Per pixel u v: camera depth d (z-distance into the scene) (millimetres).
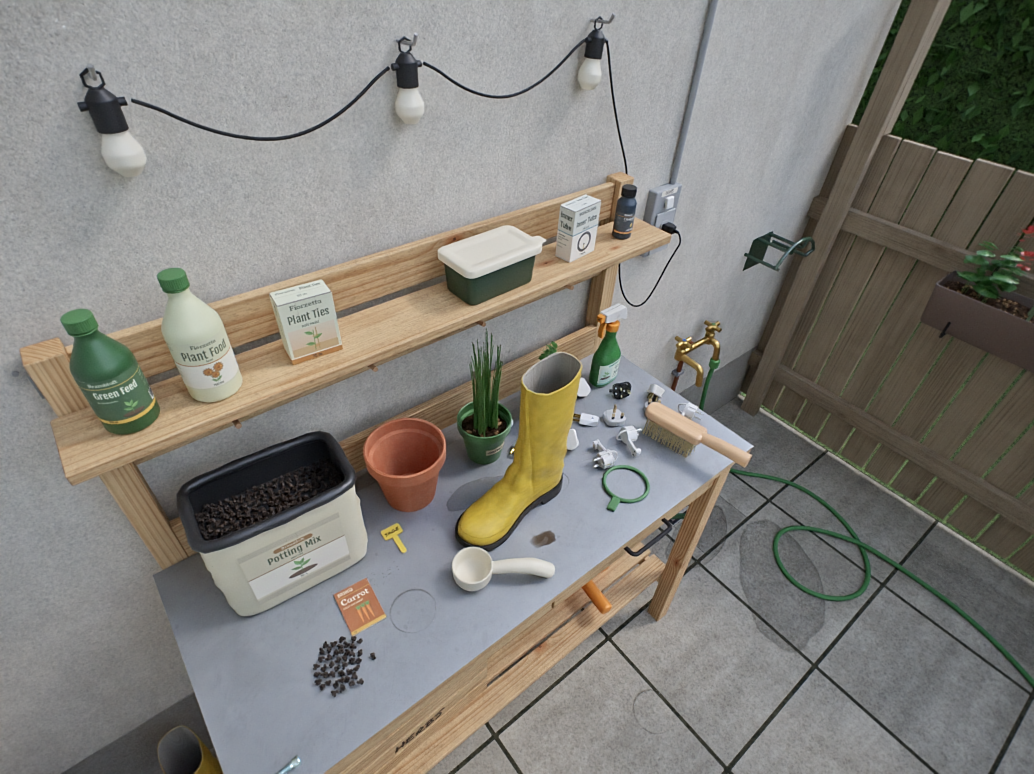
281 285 907
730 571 2006
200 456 1025
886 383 2141
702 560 2035
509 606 1014
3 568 910
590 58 1054
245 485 989
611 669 1739
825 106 1751
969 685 1748
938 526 2188
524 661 1528
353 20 798
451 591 1031
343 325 968
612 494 1201
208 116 751
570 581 1055
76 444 748
